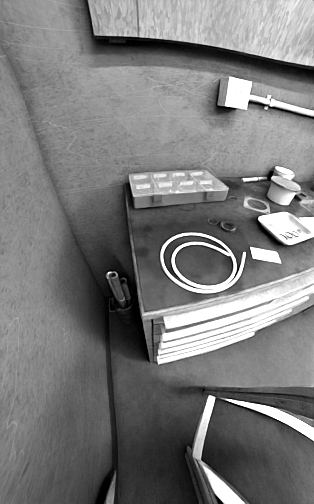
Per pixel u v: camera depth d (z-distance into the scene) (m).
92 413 0.435
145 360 0.884
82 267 0.697
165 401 0.722
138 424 0.638
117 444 0.568
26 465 0.187
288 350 0.860
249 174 0.605
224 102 0.374
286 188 0.395
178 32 0.254
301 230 0.342
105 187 0.537
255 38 0.274
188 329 0.304
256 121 0.455
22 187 0.320
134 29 0.241
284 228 0.350
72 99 0.339
